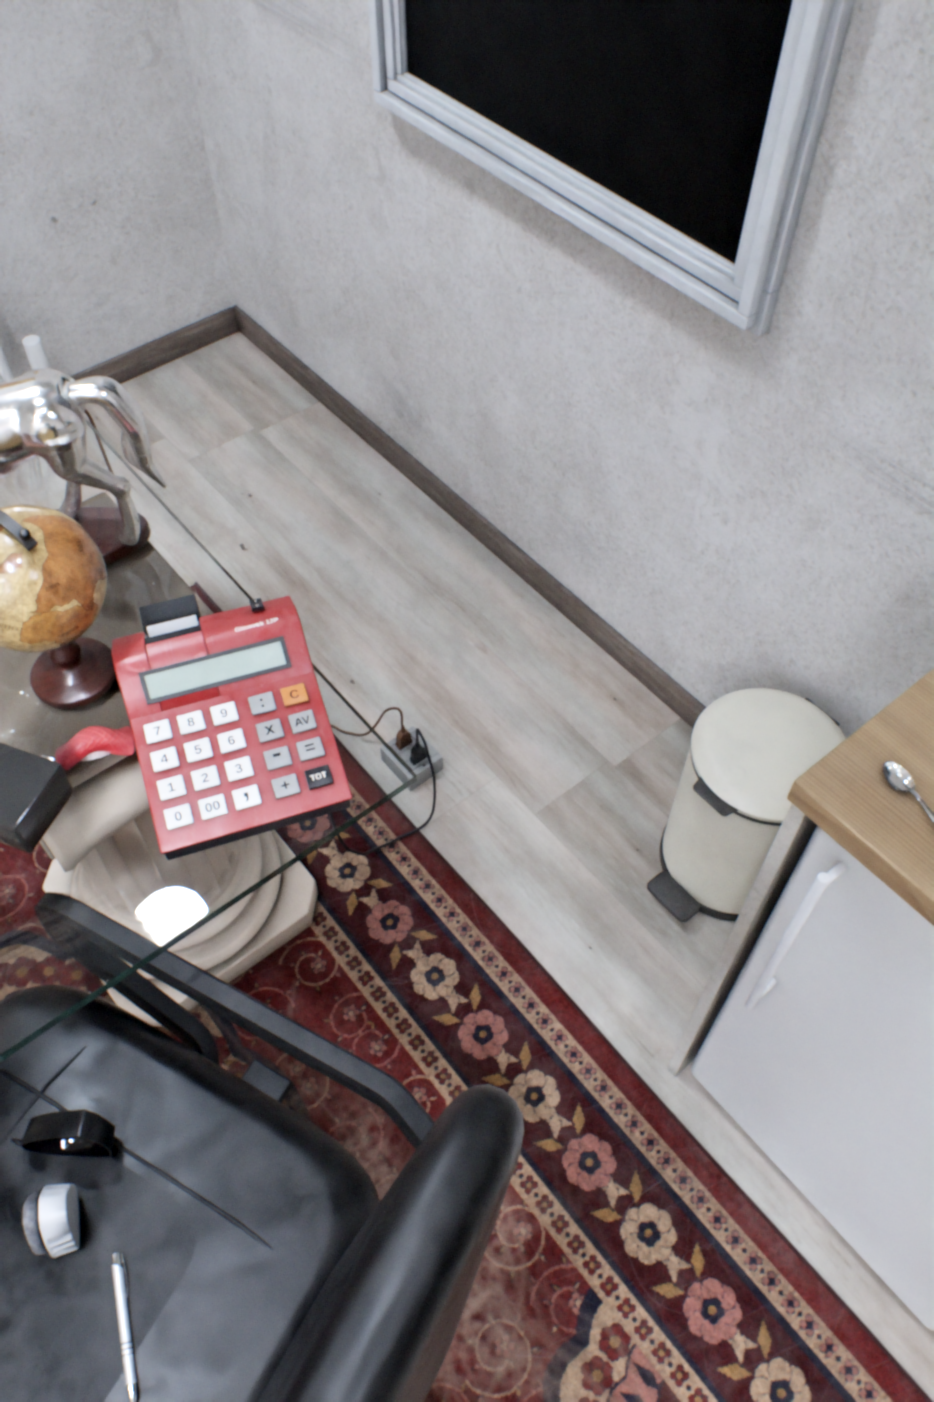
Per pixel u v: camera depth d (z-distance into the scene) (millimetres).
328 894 1935
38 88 2243
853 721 1776
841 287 1363
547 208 1721
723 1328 1532
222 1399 1033
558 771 2098
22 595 1072
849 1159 1415
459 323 2091
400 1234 573
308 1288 1091
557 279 1792
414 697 2205
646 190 1525
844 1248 1598
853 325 1378
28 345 2494
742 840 1697
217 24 2230
